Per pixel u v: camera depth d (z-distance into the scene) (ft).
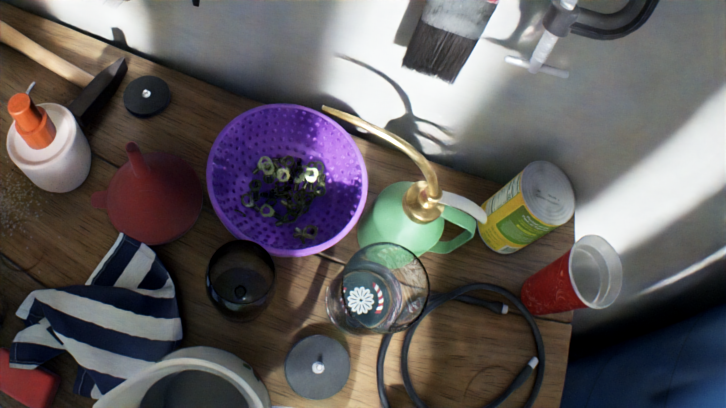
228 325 1.133
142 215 1.270
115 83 1.744
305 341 1.078
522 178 1.152
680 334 1.212
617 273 0.865
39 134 1.210
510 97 1.230
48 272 1.199
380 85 1.460
